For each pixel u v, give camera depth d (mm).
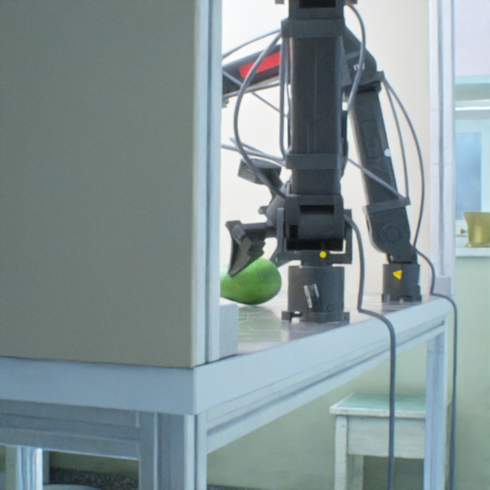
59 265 594
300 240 992
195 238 565
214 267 594
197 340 569
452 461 1427
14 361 612
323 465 3057
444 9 1688
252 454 3143
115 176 581
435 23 1694
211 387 590
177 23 567
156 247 570
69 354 590
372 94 1440
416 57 1745
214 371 595
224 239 1875
